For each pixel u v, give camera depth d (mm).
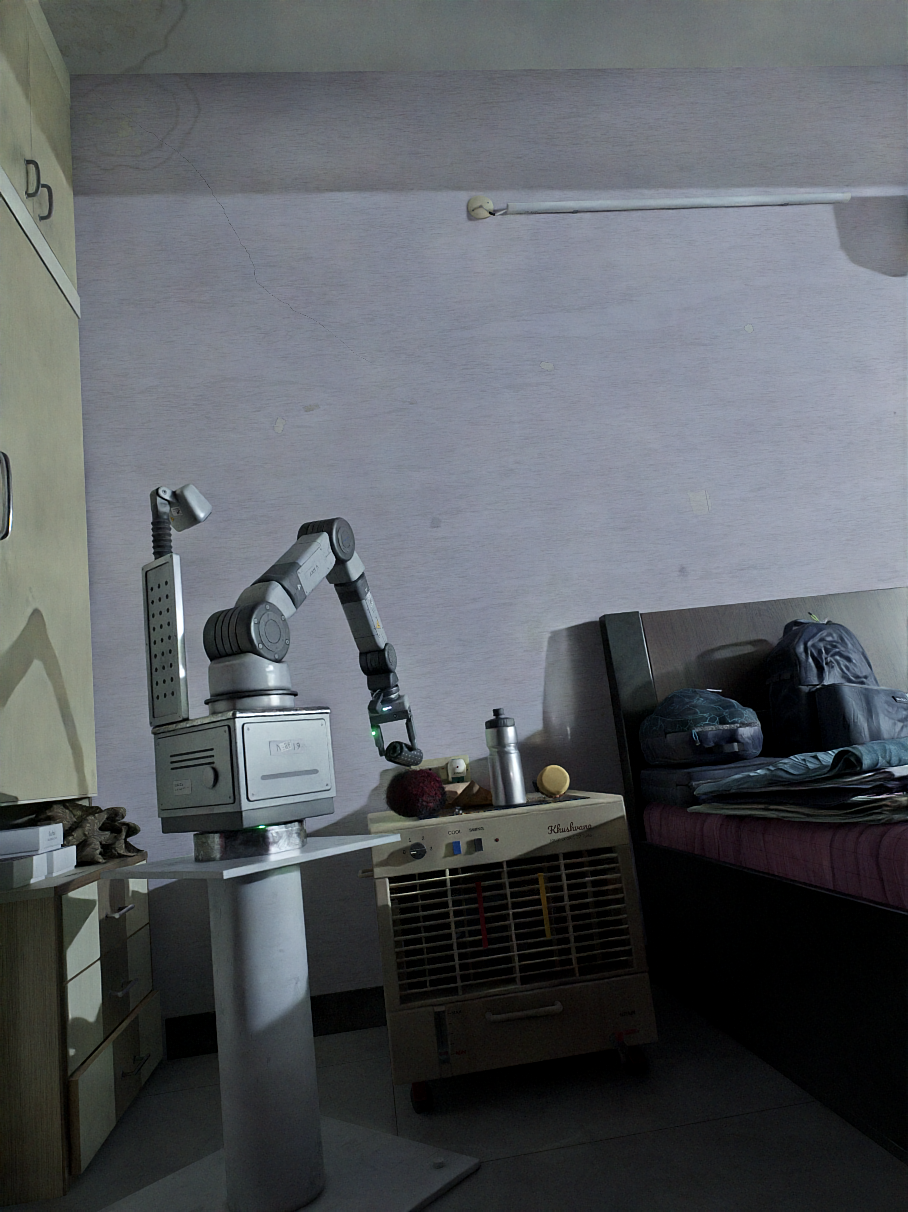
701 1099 1553
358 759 2347
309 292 2597
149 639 1521
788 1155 1318
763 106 2918
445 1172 1367
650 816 2264
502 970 1764
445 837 1702
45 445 2087
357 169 2696
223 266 2581
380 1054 1999
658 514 2586
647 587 2537
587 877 1759
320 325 2580
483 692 2422
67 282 2402
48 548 2038
